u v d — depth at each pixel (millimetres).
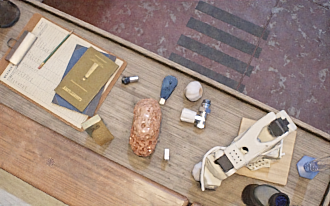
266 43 2042
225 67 2011
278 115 841
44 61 1104
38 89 1089
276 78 1995
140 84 1096
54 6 2102
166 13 2085
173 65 1090
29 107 1082
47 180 778
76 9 2096
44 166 784
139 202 767
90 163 786
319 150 1048
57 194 771
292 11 2086
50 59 1111
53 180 778
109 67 1091
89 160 787
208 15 2081
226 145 1053
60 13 1131
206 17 2079
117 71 1102
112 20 2078
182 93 1089
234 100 1083
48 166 784
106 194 771
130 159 1046
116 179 778
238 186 1027
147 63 1110
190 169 1039
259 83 1989
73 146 794
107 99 1086
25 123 806
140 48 1102
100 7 2097
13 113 812
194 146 1053
